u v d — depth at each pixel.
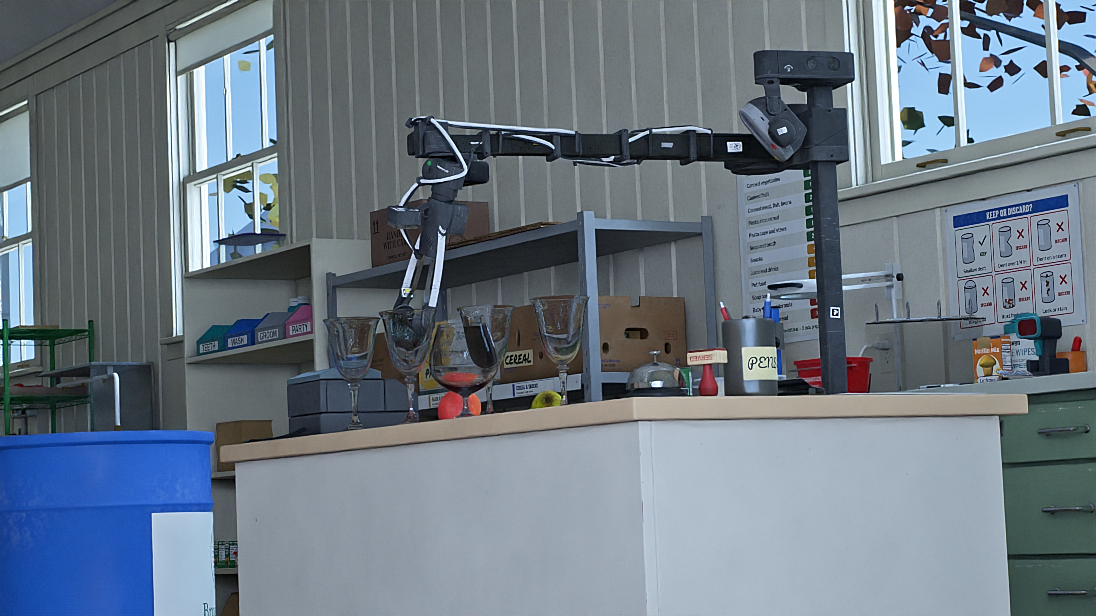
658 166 7.633
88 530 5.413
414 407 4.188
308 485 3.971
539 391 7.281
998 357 5.818
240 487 4.194
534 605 3.369
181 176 10.899
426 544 3.632
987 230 6.330
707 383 3.243
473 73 8.627
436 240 4.042
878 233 6.717
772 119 4.216
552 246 7.532
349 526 3.845
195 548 5.565
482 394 7.568
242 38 10.341
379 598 3.756
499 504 3.453
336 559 3.882
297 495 4.005
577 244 7.506
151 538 5.464
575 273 8.036
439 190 4.038
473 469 3.517
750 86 7.229
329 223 9.571
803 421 3.304
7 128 12.829
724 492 3.220
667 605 3.152
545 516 3.348
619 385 7.251
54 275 12.144
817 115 4.315
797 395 3.478
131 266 11.293
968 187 6.383
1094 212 6.014
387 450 3.741
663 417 3.155
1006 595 3.471
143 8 11.148
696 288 7.449
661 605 3.147
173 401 10.855
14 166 12.729
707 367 3.251
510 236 7.456
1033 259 6.182
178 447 5.543
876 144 6.795
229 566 9.307
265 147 10.328
